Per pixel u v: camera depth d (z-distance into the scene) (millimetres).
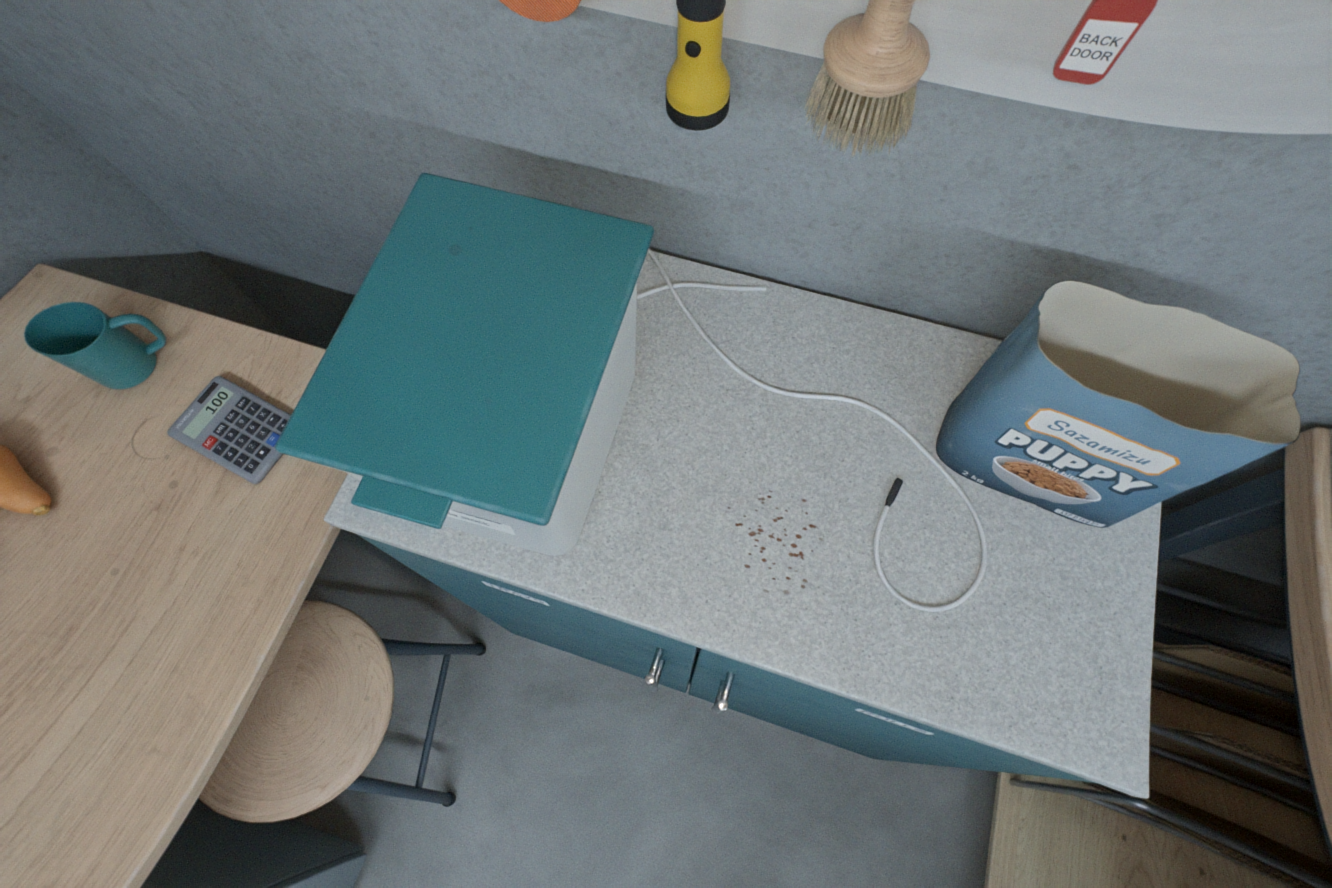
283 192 1026
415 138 823
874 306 830
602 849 1414
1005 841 1221
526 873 1400
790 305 814
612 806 1443
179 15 779
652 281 829
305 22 719
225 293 1382
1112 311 575
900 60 484
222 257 1303
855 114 510
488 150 801
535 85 693
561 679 1538
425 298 571
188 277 1292
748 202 742
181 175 1080
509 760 1478
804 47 568
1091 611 678
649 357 790
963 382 773
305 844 1295
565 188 817
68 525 901
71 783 792
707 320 808
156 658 837
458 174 858
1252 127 529
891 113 510
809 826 1425
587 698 1523
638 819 1434
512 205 606
